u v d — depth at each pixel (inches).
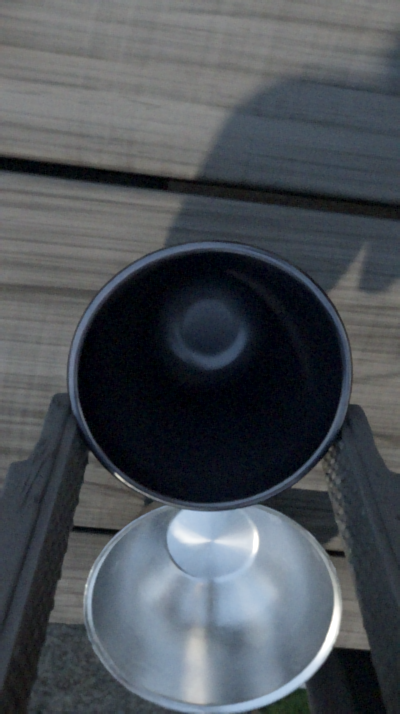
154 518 23.69
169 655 23.42
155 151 8.74
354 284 9.41
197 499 6.47
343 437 6.28
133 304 7.96
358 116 8.64
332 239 9.19
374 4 8.21
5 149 8.75
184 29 8.27
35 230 9.08
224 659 23.66
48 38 8.28
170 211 9.03
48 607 5.10
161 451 7.30
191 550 25.23
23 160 9.54
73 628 47.05
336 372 6.24
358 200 9.28
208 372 9.48
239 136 8.70
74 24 8.23
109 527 24.97
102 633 21.26
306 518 24.96
